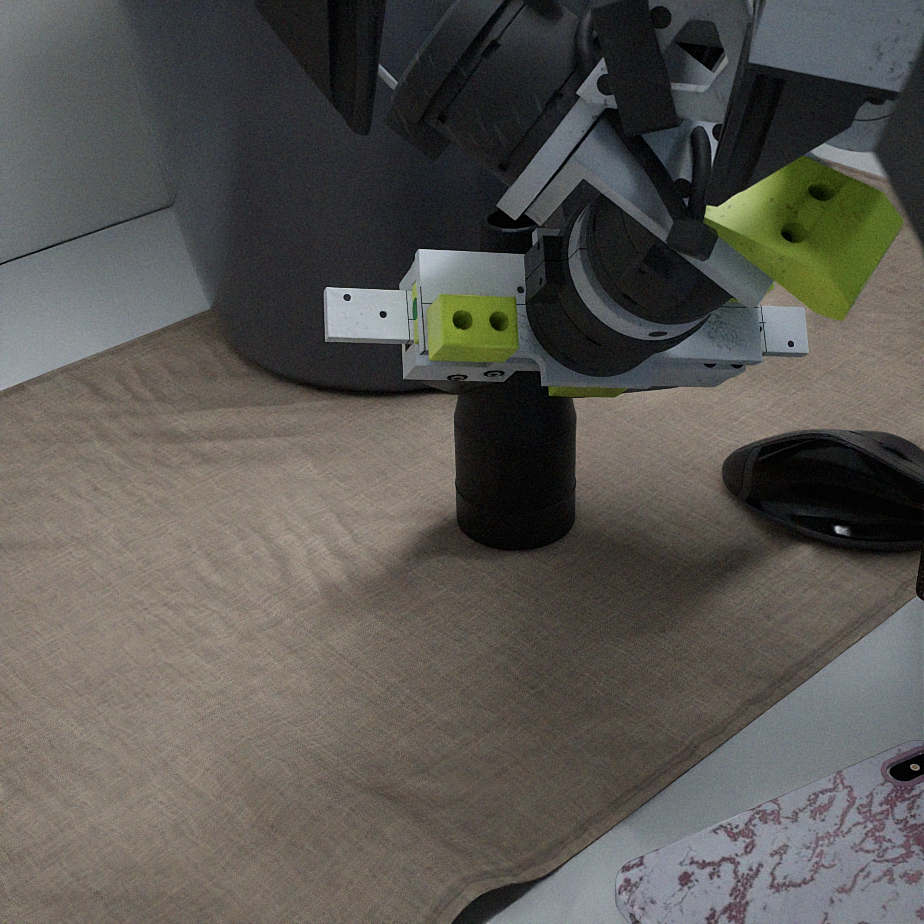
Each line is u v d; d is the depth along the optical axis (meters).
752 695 0.641
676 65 0.507
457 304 0.583
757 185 0.497
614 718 0.631
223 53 0.731
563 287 0.567
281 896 0.556
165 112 0.784
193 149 0.782
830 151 1.142
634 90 0.473
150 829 0.585
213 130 0.763
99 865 0.571
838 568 0.713
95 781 0.608
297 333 0.826
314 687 0.651
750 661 0.659
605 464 0.791
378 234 0.773
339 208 0.765
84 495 0.778
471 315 0.583
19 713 0.642
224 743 0.618
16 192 1.000
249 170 0.766
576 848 0.573
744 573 0.711
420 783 0.602
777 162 0.439
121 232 1.049
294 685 0.653
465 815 0.587
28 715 0.641
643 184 0.494
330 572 0.719
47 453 0.812
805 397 0.843
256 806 0.588
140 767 0.613
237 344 0.872
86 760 0.618
